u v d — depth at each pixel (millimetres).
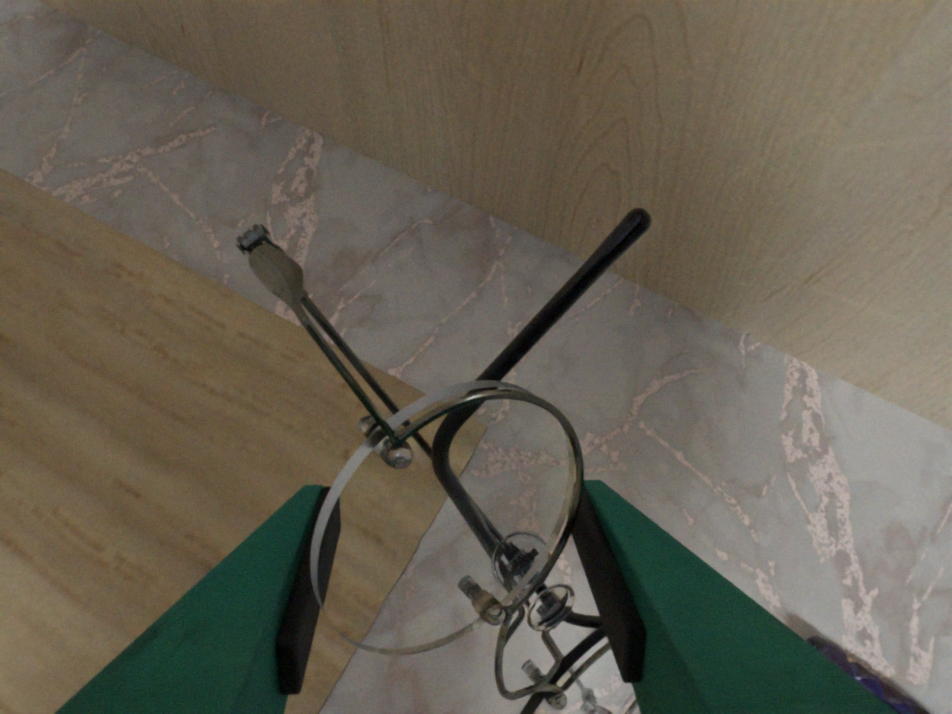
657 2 235
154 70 404
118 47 410
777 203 274
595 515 93
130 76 401
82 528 287
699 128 265
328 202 368
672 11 235
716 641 65
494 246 361
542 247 362
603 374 331
